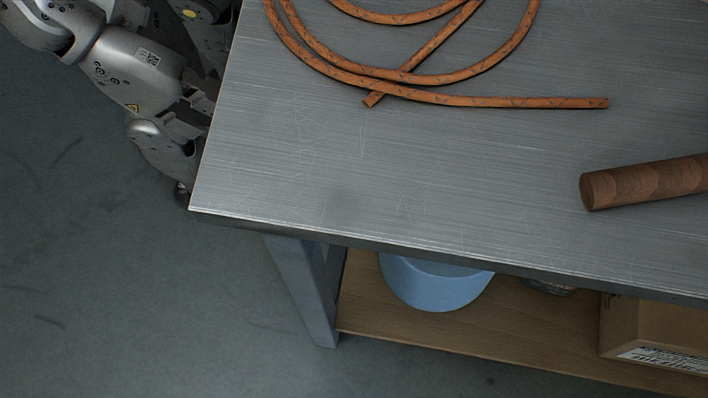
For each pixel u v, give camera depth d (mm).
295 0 573
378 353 1349
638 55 555
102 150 1486
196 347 1355
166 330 1366
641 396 1325
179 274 1400
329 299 1036
